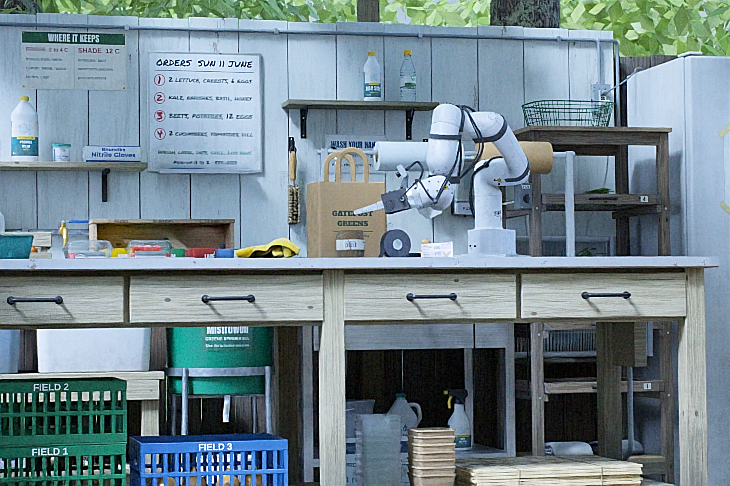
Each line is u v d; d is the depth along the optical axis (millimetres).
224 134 7077
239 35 7117
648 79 7253
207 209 7060
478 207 5199
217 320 4656
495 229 5162
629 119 7453
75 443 4703
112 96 6988
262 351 6539
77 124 6952
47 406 4977
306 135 7166
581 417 7487
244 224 7093
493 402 7399
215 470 5082
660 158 6870
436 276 4800
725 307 6860
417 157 5493
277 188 7130
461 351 7375
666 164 6873
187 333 6476
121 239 5286
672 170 7019
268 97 7135
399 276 4776
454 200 7219
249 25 7127
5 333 6321
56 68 6938
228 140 7080
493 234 5161
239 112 7094
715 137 6877
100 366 6400
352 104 7061
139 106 7098
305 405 6513
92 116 6967
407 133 7262
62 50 6946
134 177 6997
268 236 7114
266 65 7138
